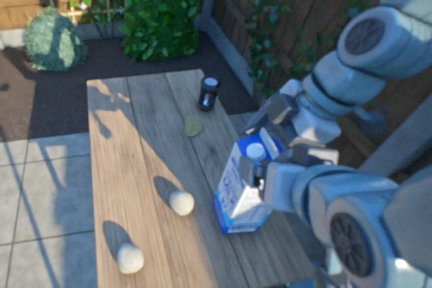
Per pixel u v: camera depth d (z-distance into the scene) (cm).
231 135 83.3
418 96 91.0
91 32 245.6
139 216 65.5
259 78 168.2
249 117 177.2
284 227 63.2
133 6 201.3
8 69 218.9
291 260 58.2
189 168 75.0
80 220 130.0
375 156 104.3
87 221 129.6
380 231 16.3
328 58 34.8
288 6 148.0
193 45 230.5
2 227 128.1
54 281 111.9
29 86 203.1
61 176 147.5
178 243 61.0
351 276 19.3
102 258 59.0
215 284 55.2
